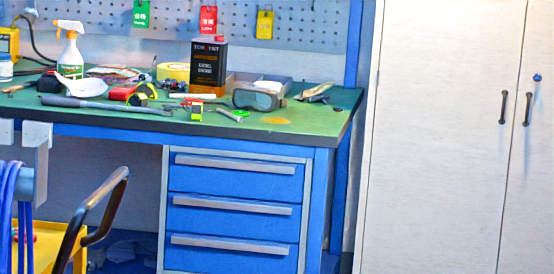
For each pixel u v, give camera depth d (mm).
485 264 4964
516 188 4884
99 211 5570
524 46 4764
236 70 5359
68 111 4691
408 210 4955
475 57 4796
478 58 4795
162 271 4817
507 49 4775
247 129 4619
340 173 5327
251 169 4652
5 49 5268
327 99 5077
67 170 5547
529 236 4918
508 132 4841
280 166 4636
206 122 4657
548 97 4794
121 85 4942
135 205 5543
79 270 3703
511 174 4875
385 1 4792
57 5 5354
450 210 4935
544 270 4940
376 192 4955
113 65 5258
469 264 4972
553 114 4806
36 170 2517
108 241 5407
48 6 5360
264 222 4725
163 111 4698
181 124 4645
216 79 4980
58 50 5436
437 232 4960
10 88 4891
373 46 4834
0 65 5014
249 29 5275
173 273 4813
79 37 5412
